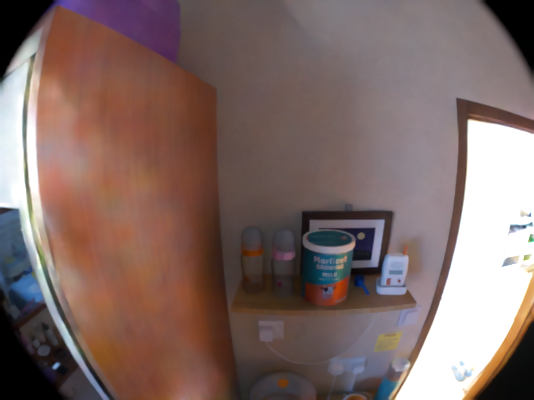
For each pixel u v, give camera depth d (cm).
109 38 22.4
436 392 129.6
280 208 74.0
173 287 43.5
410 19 57.9
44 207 16.6
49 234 17.0
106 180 26.3
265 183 73.0
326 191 71.8
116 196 28.4
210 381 57.2
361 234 71.6
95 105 22.9
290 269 77.5
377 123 66.6
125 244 30.0
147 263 35.3
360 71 64.0
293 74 66.2
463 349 168.0
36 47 13.4
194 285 53.8
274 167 71.9
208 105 62.2
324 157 70.0
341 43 62.8
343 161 69.7
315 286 59.7
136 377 26.6
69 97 18.5
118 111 27.5
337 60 64.1
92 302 22.0
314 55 64.5
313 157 70.3
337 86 65.7
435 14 55.8
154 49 45.3
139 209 33.9
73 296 19.1
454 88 61.0
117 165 28.4
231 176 73.6
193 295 52.8
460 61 58.5
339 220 71.2
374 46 61.8
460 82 60.2
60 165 18.6
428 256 72.5
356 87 65.2
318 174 71.1
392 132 66.6
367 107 66.0
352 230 71.5
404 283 62.8
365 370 84.5
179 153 47.2
